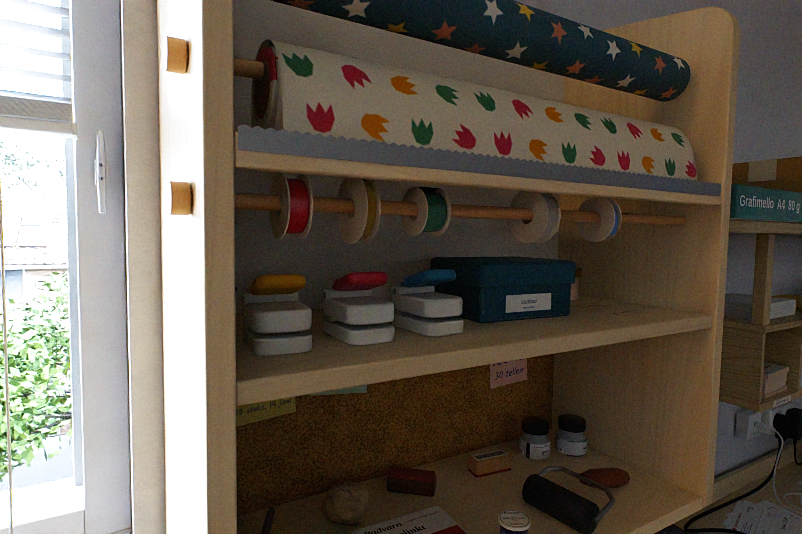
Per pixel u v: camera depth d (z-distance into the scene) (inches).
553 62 19.40
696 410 24.44
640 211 26.76
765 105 45.58
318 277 23.28
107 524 21.60
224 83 11.40
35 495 22.25
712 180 23.57
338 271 23.79
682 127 24.73
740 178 39.20
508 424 30.36
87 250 20.56
